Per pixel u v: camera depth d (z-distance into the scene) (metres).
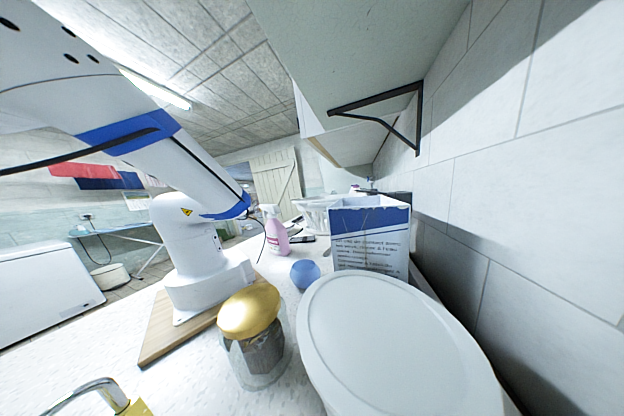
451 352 0.089
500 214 0.123
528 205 0.102
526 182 0.102
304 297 0.145
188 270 0.237
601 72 0.069
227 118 1.402
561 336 0.089
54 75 0.071
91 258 1.519
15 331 0.907
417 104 0.271
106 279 1.422
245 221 4.829
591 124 0.073
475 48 0.138
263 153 2.204
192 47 0.730
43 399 0.146
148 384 0.150
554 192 0.088
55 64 0.070
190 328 0.203
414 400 0.071
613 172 0.067
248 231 3.389
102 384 0.103
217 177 0.156
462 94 0.158
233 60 0.818
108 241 1.625
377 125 0.436
